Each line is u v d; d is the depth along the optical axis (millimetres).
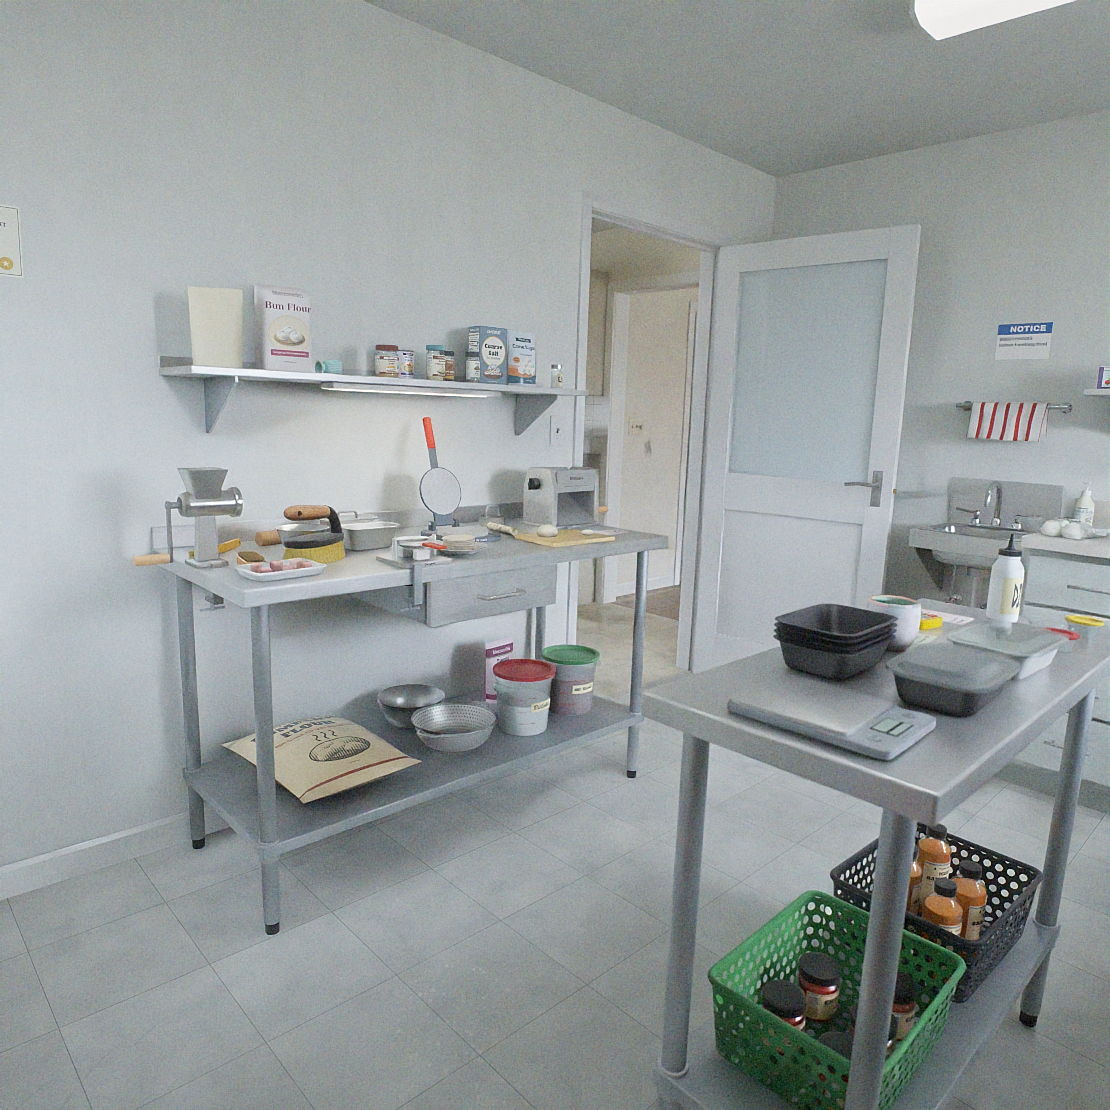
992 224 3154
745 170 3650
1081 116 2894
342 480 2467
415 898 2048
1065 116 2912
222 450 2198
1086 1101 1464
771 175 3794
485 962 1815
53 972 1719
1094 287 2922
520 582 2239
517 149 2740
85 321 1919
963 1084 1503
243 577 1790
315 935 1886
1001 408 3118
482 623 2951
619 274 4997
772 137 3283
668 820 2496
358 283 2405
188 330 2088
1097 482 2979
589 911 2019
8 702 1924
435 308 2608
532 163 2794
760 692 1078
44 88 1787
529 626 3121
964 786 894
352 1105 1419
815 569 3476
